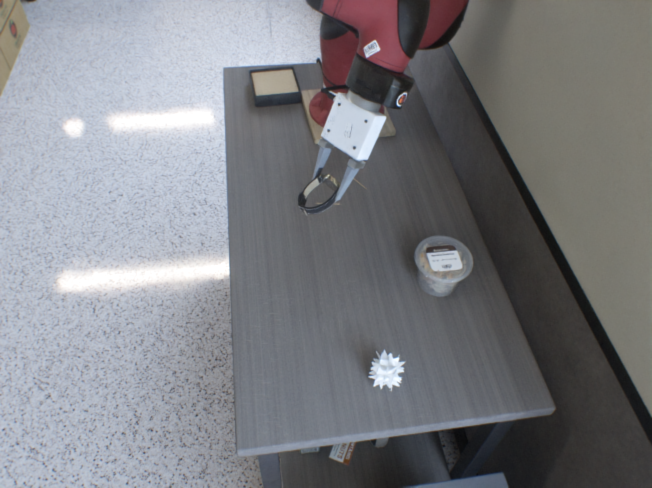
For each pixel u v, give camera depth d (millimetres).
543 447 1176
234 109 1537
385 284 1159
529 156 1132
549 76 1029
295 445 936
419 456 1459
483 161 1358
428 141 1476
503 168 1251
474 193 1433
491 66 1272
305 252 1208
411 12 808
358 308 1117
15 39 3093
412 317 1107
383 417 968
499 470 1429
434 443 1483
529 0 1076
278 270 1173
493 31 1245
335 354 1046
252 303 1115
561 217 1032
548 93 1038
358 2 804
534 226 1132
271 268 1175
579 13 919
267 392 991
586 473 1017
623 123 835
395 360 989
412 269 1188
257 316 1095
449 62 1527
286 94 1532
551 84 1025
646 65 775
